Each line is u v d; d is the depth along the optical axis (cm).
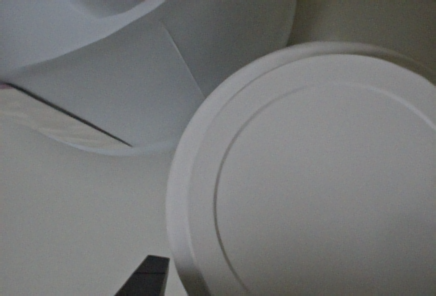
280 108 15.2
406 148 14.7
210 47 16.8
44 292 29.2
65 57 12.1
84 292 29.0
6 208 29.9
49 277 29.3
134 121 20.3
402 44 28.8
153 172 29.3
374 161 14.7
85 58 13.0
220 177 15.1
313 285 14.6
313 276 14.6
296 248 14.7
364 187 14.7
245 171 15.1
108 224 29.3
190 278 16.2
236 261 14.8
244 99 15.2
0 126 30.4
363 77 14.9
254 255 14.8
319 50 16.5
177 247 16.3
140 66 14.9
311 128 15.0
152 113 20.0
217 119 15.2
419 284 14.2
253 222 14.9
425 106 14.7
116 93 16.3
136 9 11.8
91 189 29.5
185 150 16.6
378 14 29.1
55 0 11.7
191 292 16.2
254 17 18.1
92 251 29.2
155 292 15.1
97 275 29.1
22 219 29.7
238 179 15.1
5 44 11.8
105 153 27.1
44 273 29.3
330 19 29.3
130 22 11.8
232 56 19.4
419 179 14.5
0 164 30.1
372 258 14.4
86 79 14.3
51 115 17.3
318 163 14.9
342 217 14.7
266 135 15.1
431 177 14.5
